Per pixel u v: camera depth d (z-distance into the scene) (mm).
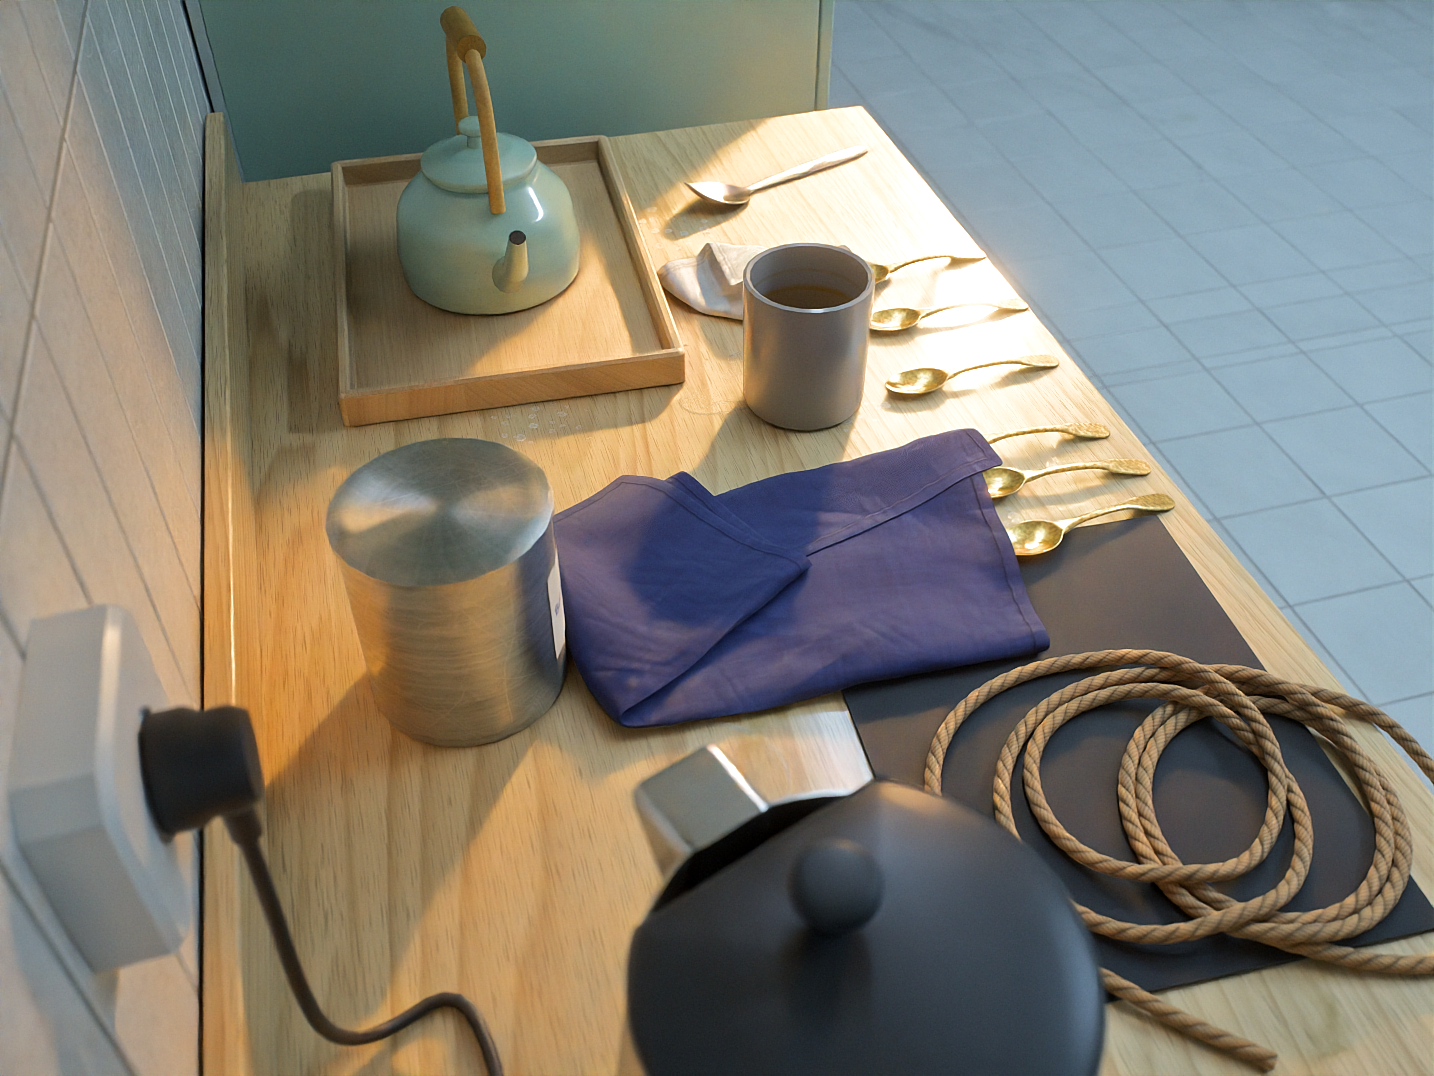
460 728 643
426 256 903
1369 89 3279
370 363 885
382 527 603
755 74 1218
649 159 1110
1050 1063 316
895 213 1044
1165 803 626
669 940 340
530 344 901
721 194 1062
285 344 910
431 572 580
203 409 770
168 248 753
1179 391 2355
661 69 1190
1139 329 2502
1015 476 798
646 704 667
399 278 963
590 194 1055
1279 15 3626
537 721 666
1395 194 2886
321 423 845
